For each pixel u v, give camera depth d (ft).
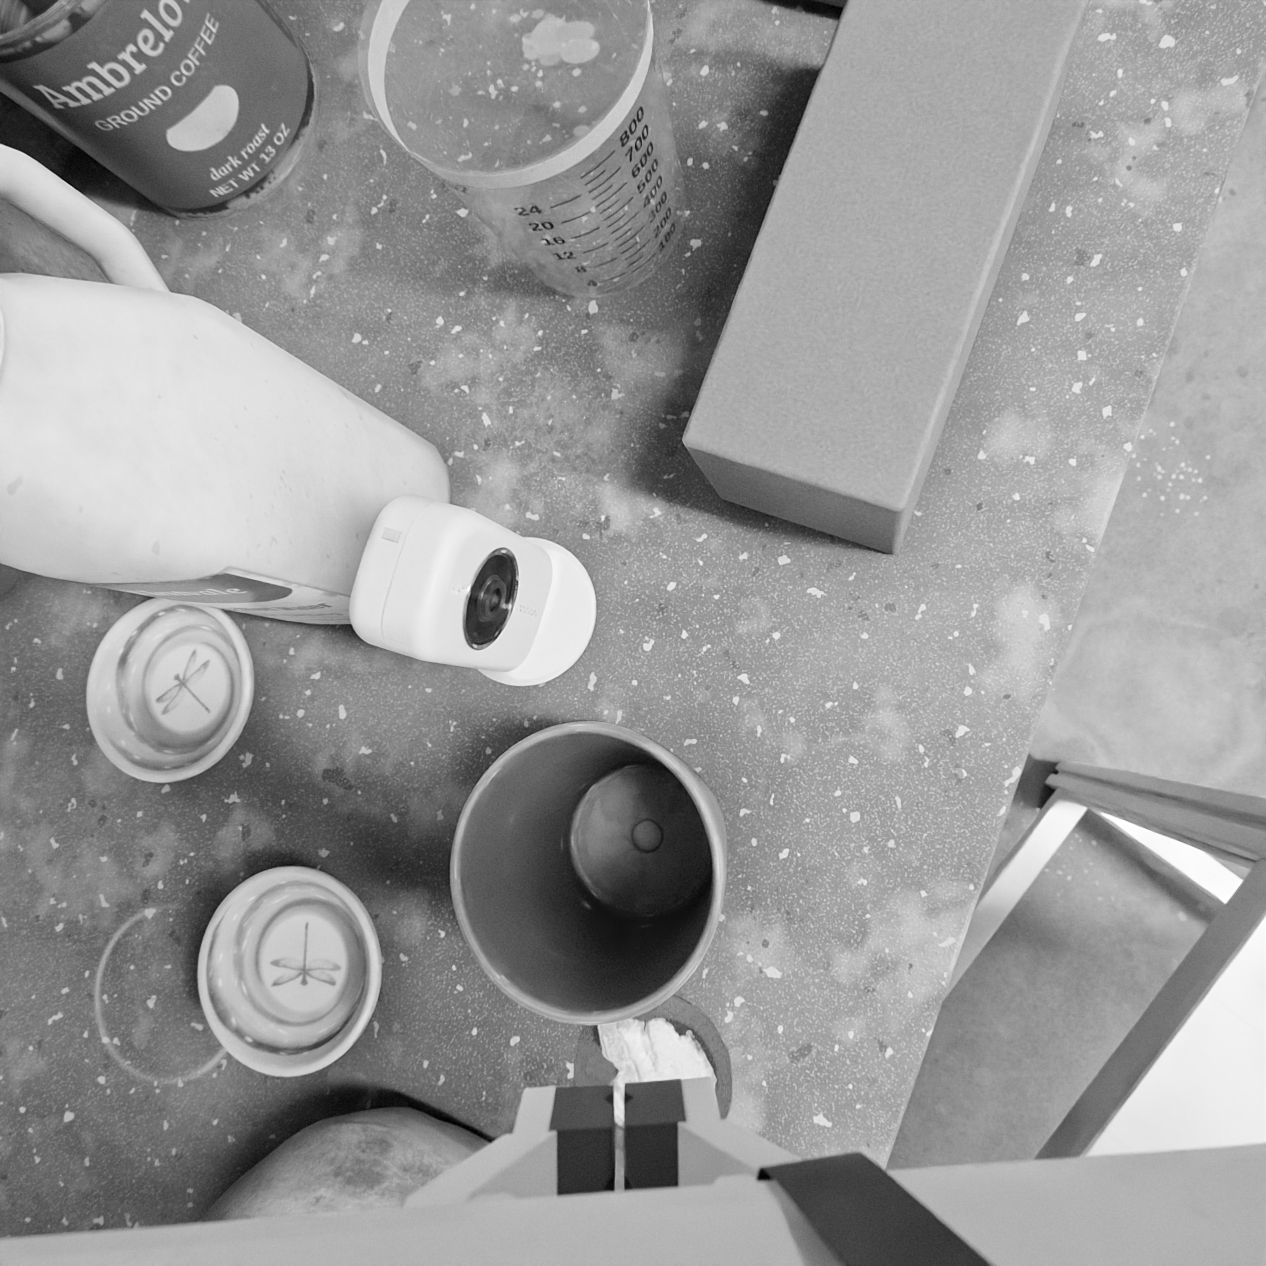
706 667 1.381
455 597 1.067
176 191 1.567
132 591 1.107
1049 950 3.950
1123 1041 1.751
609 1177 0.419
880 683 1.329
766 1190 0.317
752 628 1.375
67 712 1.583
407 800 1.445
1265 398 4.066
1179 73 1.359
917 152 1.114
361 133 1.619
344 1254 0.284
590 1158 0.419
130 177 1.543
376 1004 1.412
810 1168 0.327
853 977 1.286
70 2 1.212
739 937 1.322
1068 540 1.305
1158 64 1.366
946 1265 0.253
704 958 1.327
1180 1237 0.285
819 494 1.128
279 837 1.478
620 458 1.449
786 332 1.116
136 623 1.506
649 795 1.345
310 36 1.666
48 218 0.927
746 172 1.470
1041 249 1.365
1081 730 4.037
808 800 1.328
